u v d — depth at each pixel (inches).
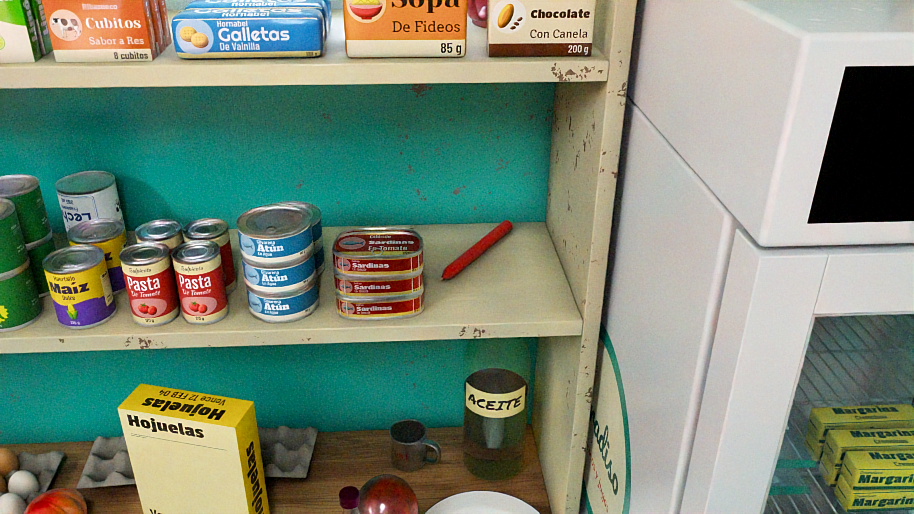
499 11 31.47
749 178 22.32
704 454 26.27
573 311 38.73
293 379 52.11
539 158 45.81
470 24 37.91
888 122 20.23
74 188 42.04
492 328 37.84
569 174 40.39
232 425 39.98
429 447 52.91
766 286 22.24
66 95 42.28
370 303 37.43
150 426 41.19
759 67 21.53
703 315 26.05
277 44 31.41
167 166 44.59
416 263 36.86
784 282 22.21
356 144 44.63
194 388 51.90
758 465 25.51
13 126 42.90
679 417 28.61
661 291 30.28
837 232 21.73
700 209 26.08
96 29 30.68
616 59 32.02
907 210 21.50
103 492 49.12
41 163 43.97
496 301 39.51
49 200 45.05
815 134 20.30
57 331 36.87
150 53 31.30
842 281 22.34
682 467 28.82
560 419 44.45
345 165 45.20
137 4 30.39
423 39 31.70
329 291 40.25
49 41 32.49
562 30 31.96
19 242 36.05
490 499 47.74
